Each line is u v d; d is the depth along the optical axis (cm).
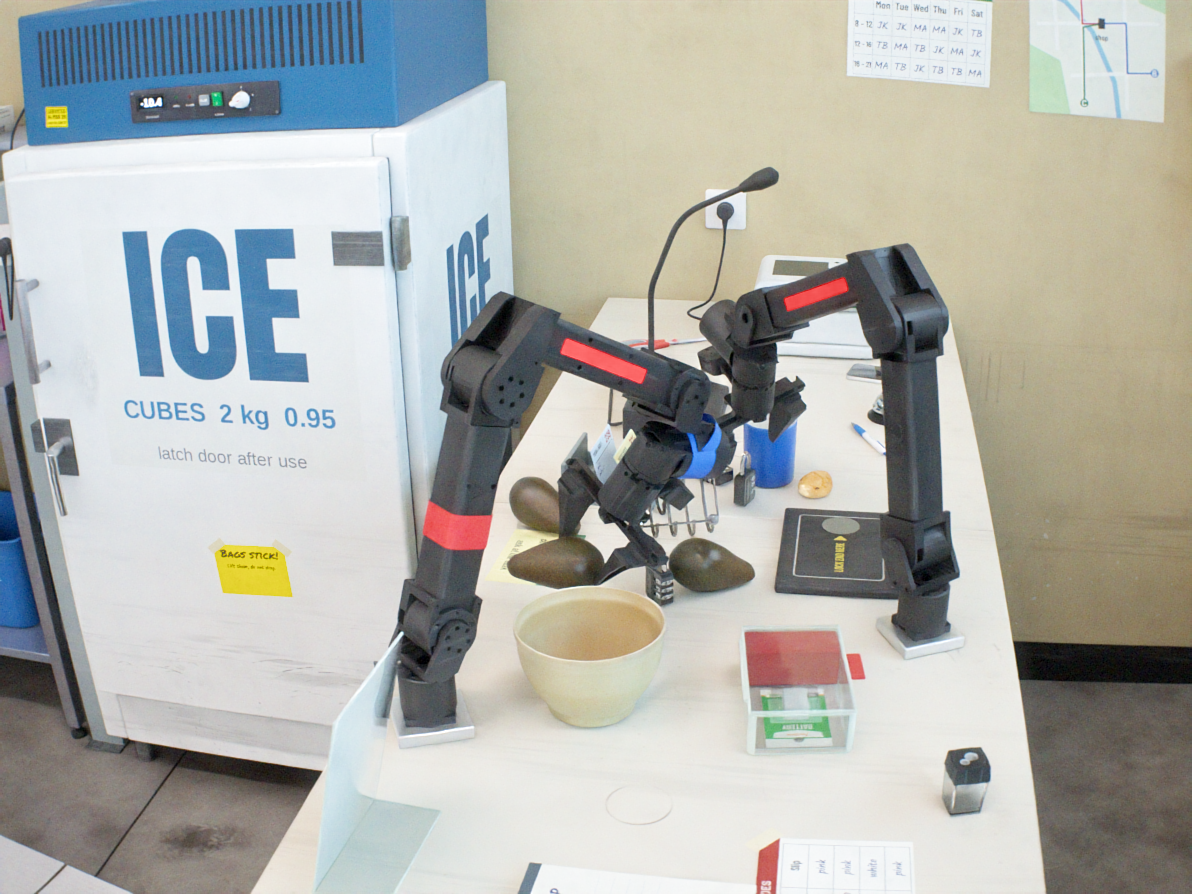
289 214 212.5
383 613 239.8
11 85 294.7
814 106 262.8
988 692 142.7
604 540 180.9
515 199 283.3
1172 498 279.4
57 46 219.8
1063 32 245.1
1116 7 240.3
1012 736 134.5
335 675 247.8
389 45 209.3
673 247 280.8
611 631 148.3
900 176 264.9
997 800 124.6
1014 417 280.2
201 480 236.5
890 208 268.0
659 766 133.5
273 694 253.0
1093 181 256.2
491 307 133.8
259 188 211.7
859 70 257.6
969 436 210.8
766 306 161.5
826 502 189.8
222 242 216.8
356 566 236.9
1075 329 269.5
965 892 112.3
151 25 215.1
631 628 147.0
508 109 275.6
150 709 270.3
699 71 264.6
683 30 261.7
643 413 149.3
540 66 270.5
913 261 145.5
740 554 176.0
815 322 243.6
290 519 235.8
